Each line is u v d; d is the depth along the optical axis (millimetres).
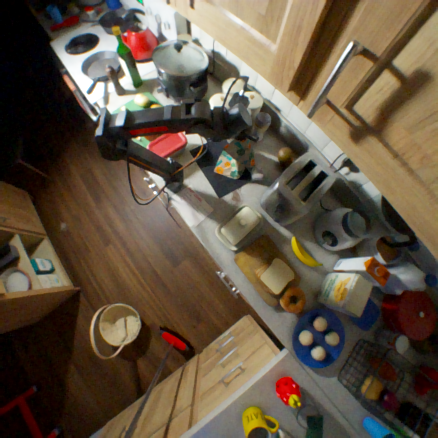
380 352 667
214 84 994
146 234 1671
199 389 896
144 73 1001
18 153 1311
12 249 1133
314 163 678
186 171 846
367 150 313
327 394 633
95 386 1320
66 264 1560
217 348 1190
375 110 264
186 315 1514
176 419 739
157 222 1704
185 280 1588
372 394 591
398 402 627
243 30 353
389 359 661
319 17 239
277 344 1481
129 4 1058
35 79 2114
